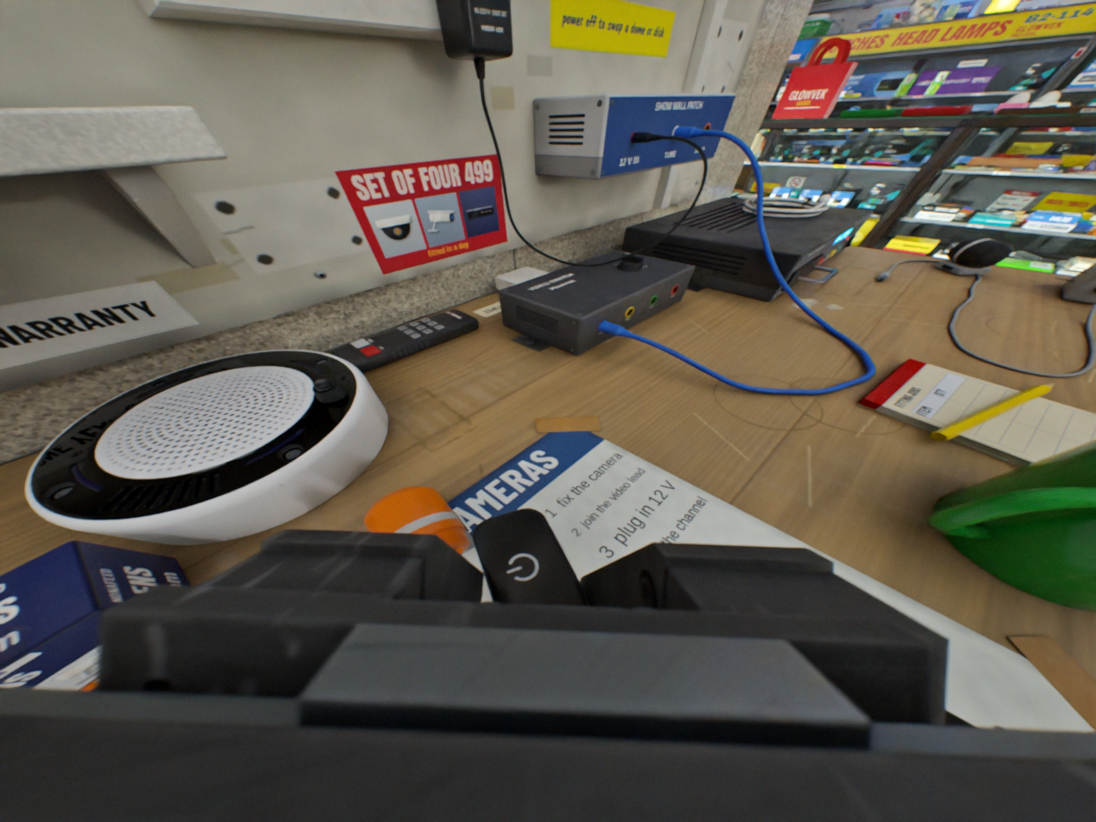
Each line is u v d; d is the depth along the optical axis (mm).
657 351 332
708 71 457
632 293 325
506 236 412
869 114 1407
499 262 453
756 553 52
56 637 120
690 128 355
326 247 294
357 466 221
